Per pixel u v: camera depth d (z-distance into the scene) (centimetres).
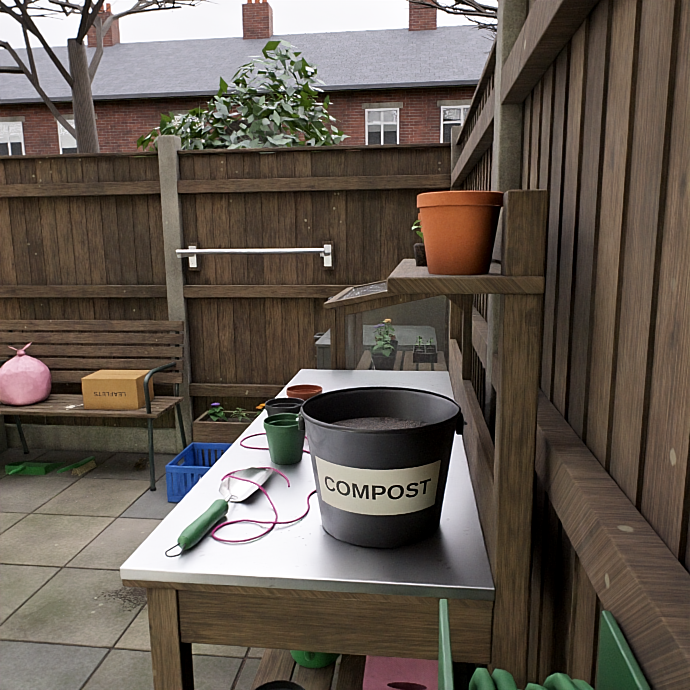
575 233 81.8
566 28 80.1
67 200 357.2
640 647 44.3
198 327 361.7
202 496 106.2
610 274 66.5
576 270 82.3
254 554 86.4
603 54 69.5
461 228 73.1
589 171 75.6
